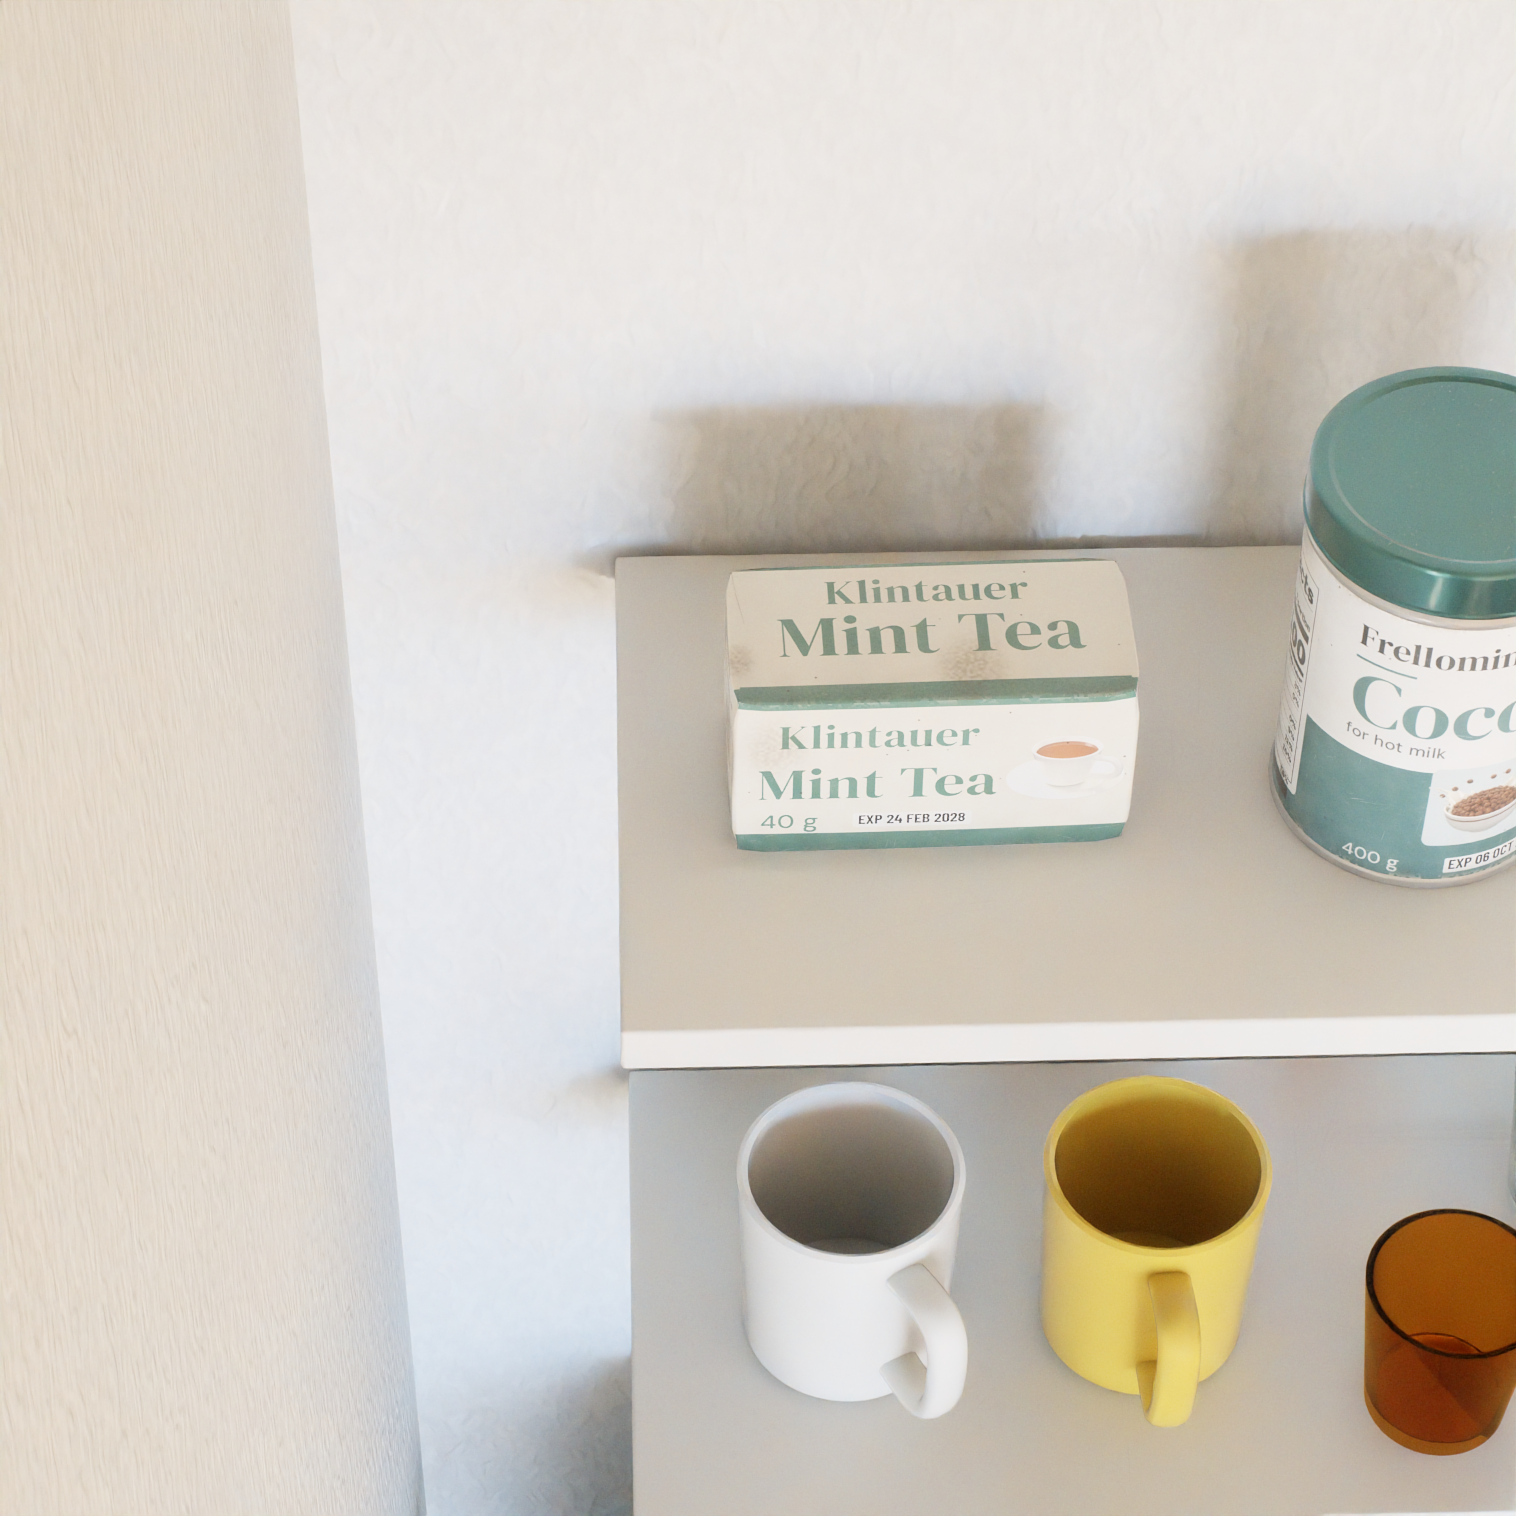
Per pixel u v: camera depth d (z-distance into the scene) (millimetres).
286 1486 1195
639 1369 1573
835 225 1367
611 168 1348
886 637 1339
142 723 887
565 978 1637
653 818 1381
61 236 776
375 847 1579
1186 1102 1551
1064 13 1308
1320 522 1286
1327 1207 1625
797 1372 1553
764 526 1464
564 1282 1781
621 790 1389
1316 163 1354
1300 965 1339
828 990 1332
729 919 1351
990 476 1450
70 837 774
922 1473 1542
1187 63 1324
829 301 1391
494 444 1433
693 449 1437
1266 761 1399
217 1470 1010
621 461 1440
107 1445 810
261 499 1172
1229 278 1388
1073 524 1468
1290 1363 1576
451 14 1302
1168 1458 1547
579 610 1491
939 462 1445
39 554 741
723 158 1346
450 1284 1779
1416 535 1271
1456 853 1351
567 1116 1699
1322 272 1388
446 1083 1682
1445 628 1277
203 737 1008
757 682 1325
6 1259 688
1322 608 1306
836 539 1470
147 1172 882
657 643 1435
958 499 1457
